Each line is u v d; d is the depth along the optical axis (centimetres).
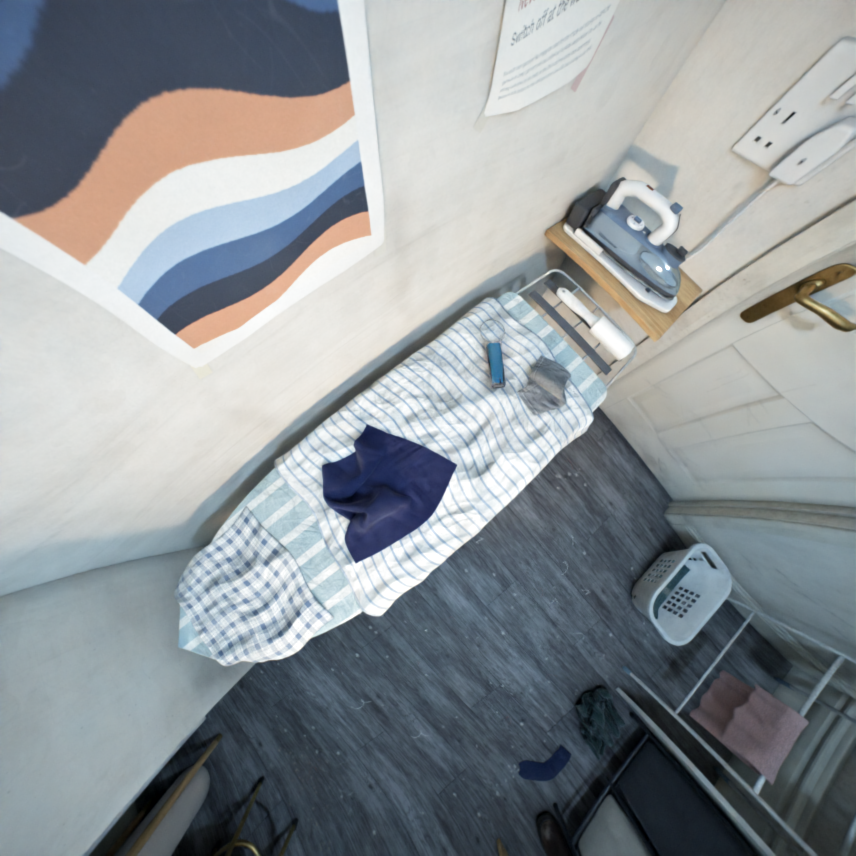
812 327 58.9
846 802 101.4
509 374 64.0
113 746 38.0
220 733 115.3
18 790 32.9
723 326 73.3
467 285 68.3
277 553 55.6
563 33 27.3
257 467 70.0
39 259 16.5
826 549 79.9
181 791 96.2
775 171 45.3
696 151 51.5
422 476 59.1
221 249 24.6
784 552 90.7
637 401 125.5
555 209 62.9
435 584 133.7
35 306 18.1
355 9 16.9
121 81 13.9
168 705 44.8
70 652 39.9
